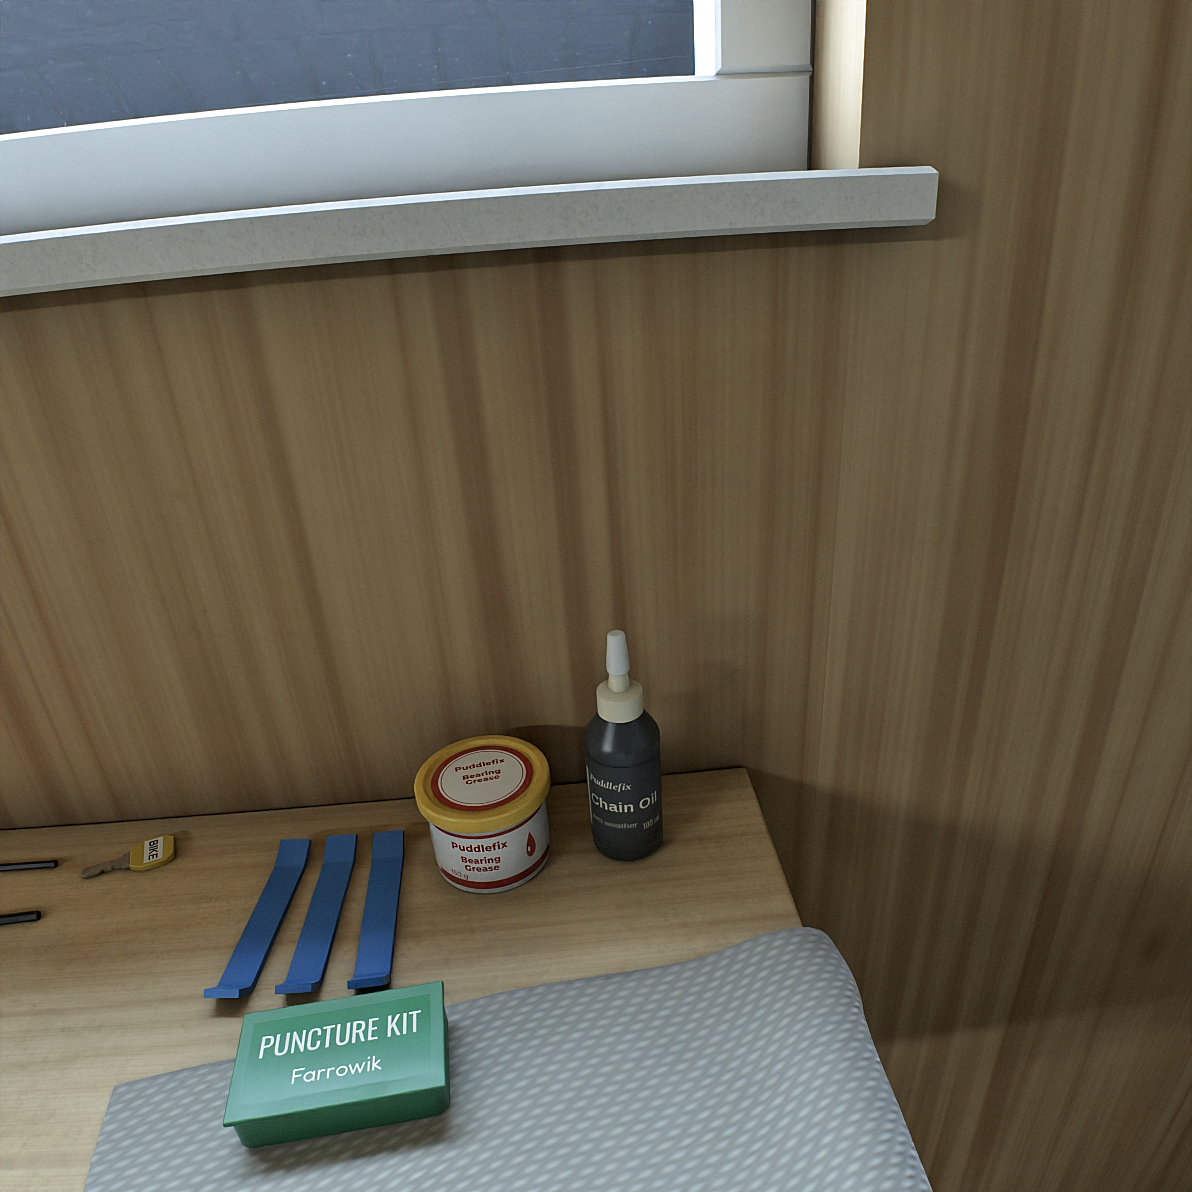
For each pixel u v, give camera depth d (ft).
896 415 1.489
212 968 1.396
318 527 1.503
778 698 1.745
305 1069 1.135
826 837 1.932
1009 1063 2.409
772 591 1.631
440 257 1.317
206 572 1.525
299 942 1.425
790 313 1.396
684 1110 1.134
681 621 1.645
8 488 1.425
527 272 1.337
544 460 1.479
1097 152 1.311
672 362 1.419
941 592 1.660
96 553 1.492
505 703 1.700
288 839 1.632
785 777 1.842
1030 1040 2.366
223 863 1.624
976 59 1.240
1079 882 2.076
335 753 1.725
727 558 1.592
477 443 1.456
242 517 1.483
